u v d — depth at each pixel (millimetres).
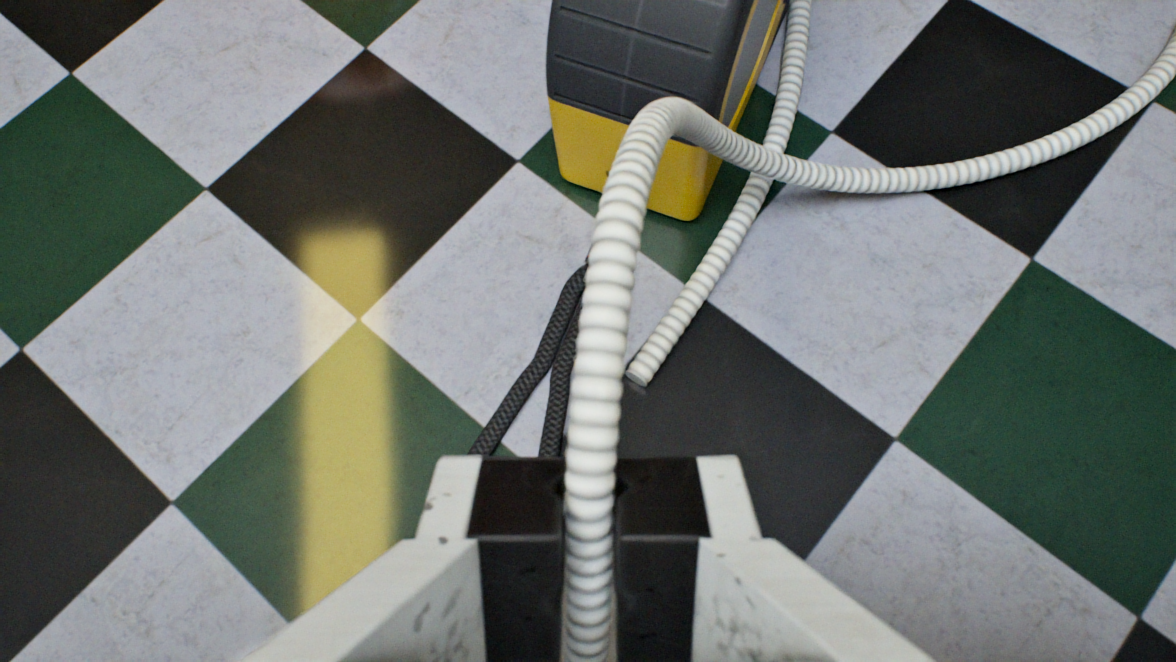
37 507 181
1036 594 166
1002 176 200
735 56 161
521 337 190
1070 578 167
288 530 177
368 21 224
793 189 201
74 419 188
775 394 183
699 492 92
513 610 89
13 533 179
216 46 223
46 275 201
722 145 157
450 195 204
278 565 174
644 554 86
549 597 88
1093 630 163
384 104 215
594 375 91
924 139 204
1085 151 201
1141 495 172
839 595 77
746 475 177
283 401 187
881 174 190
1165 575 166
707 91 157
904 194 199
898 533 171
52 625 172
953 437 178
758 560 81
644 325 190
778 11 199
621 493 95
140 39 225
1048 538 170
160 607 172
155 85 220
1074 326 185
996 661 162
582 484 91
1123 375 181
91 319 196
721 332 188
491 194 204
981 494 173
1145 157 200
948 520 172
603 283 93
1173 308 186
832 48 215
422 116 213
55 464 184
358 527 176
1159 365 181
